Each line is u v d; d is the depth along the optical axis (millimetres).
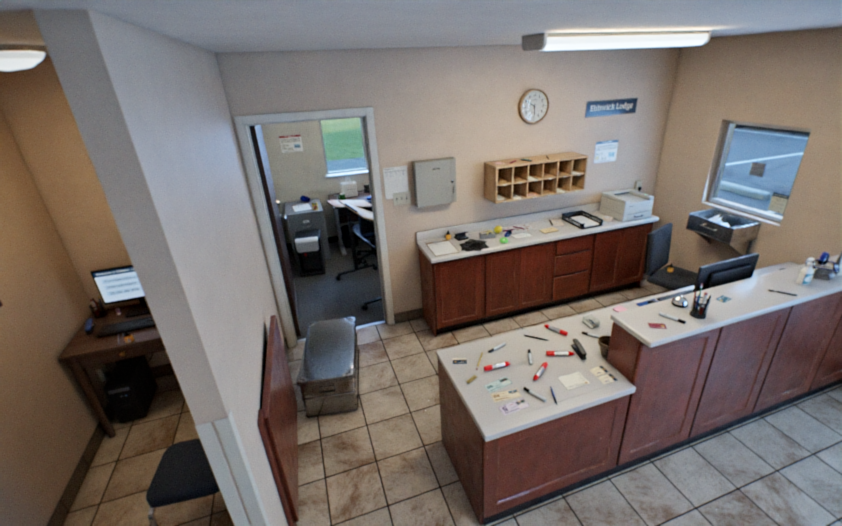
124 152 1044
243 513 1626
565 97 3925
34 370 2482
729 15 1722
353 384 3106
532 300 4227
